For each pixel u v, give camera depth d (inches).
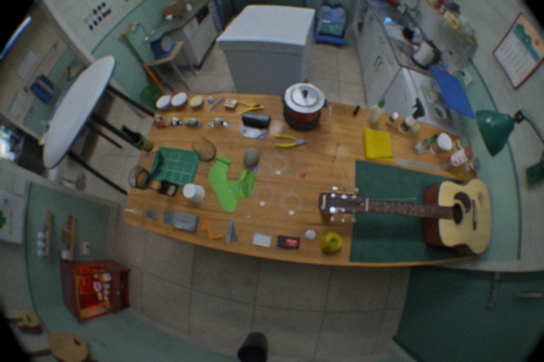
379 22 46.06
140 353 29.82
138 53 56.33
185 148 32.50
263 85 59.13
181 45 59.76
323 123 32.81
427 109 34.65
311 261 26.98
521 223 13.55
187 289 56.32
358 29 81.87
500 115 10.20
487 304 17.03
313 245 27.60
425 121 34.12
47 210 26.69
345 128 32.54
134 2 37.19
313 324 52.34
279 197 29.65
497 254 18.77
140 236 61.45
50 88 51.26
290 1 77.47
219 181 30.51
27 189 18.23
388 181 29.54
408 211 23.56
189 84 79.73
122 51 46.76
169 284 56.68
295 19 42.38
